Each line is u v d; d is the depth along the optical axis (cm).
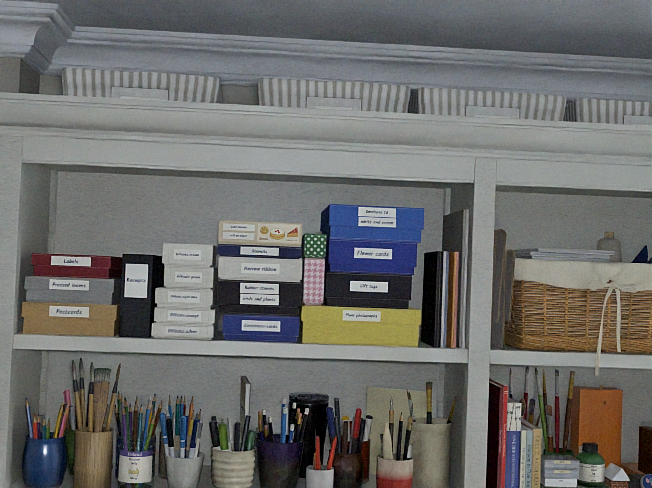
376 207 176.9
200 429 179.4
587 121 183.2
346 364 203.7
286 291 174.8
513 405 176.5
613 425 194.9
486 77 215.9
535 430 176.7
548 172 177.4
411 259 177.2
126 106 165.4
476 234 175.9
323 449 193.4
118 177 201.4
